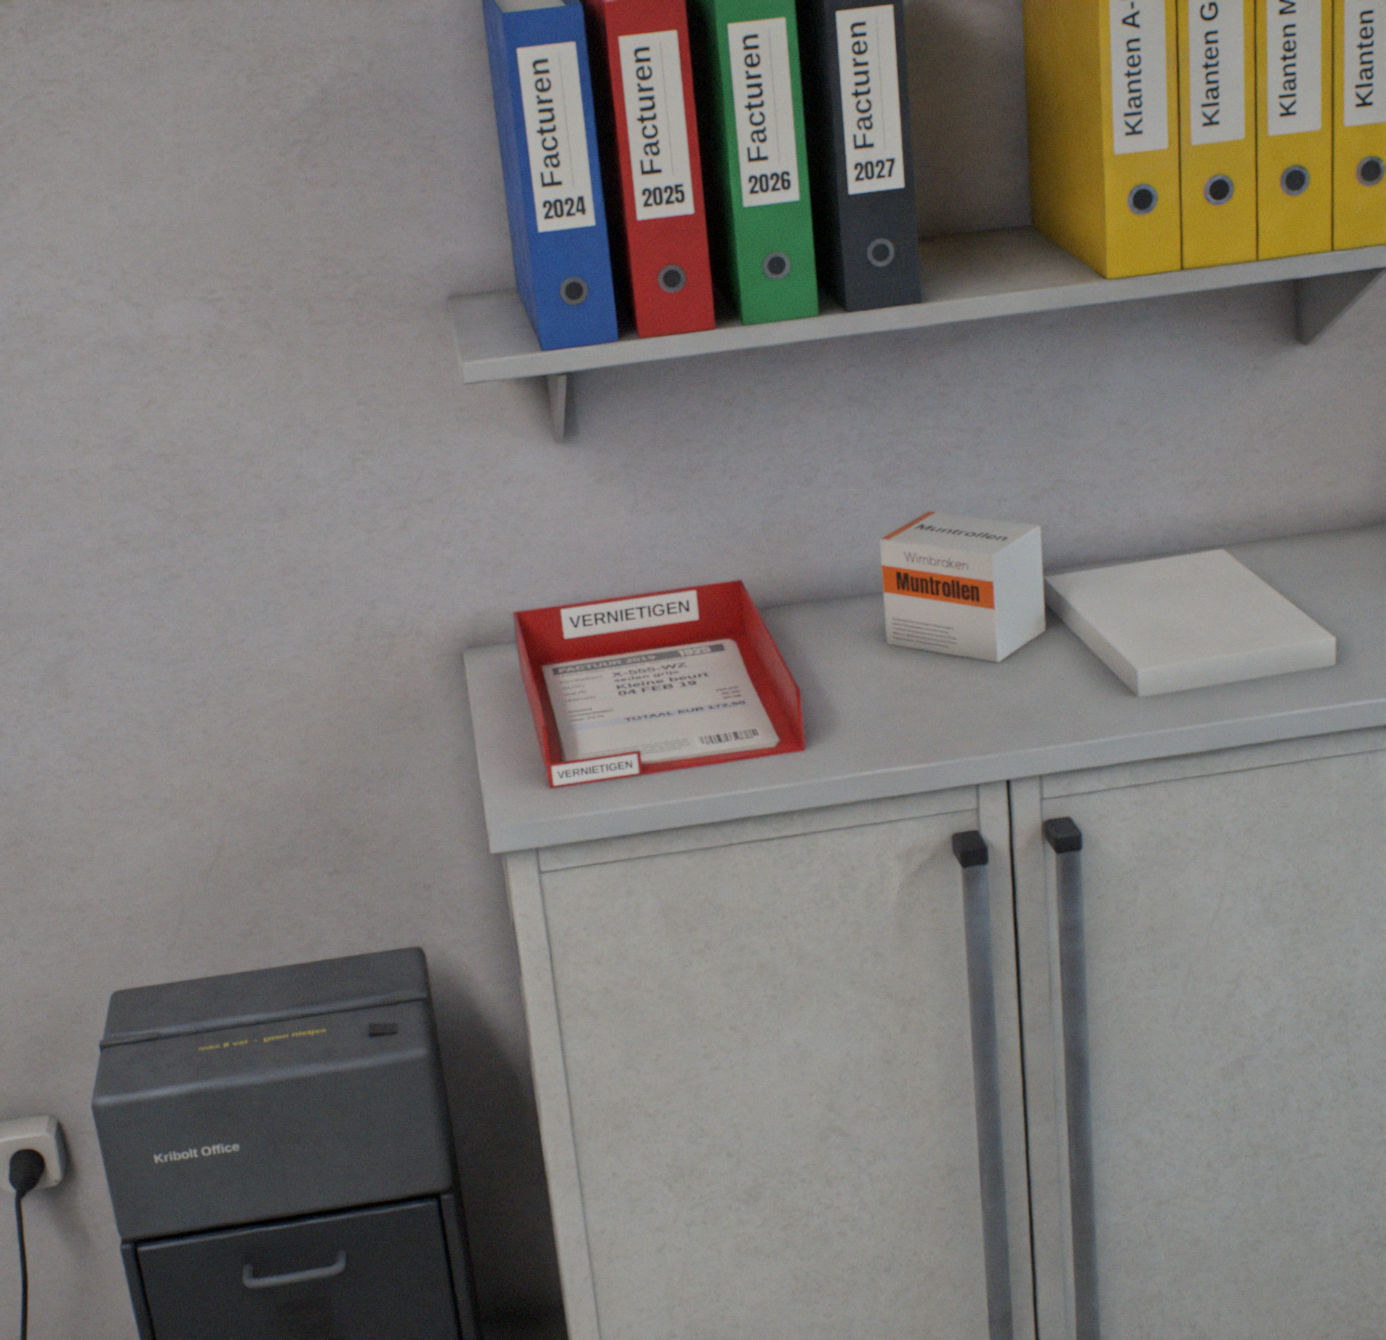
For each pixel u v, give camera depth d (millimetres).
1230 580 2652
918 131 2631
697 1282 2558
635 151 2306
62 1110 2913
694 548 2766
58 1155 2889
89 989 2862
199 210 2562
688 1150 2500
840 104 2315
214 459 2658
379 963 2772
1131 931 2476
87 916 2829
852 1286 2586
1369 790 2455
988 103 2630
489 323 2493
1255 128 2381
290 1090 2577
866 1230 2563
